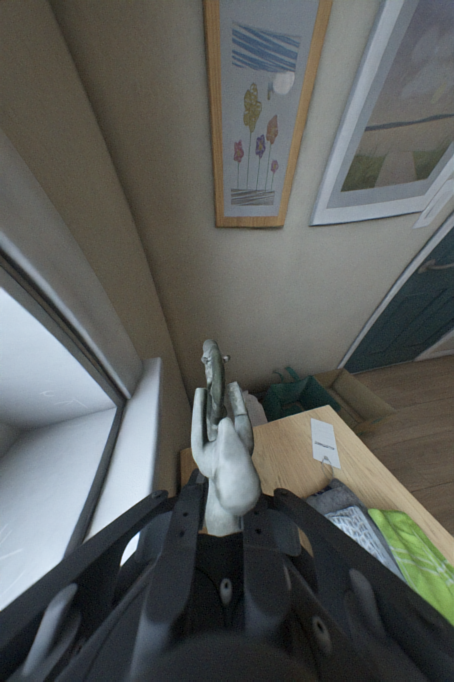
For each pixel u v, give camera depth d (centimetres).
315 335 110.5
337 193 62.1
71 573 6.6
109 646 5.2
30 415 16.4
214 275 67.4
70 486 13.9
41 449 16.0
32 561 11.7
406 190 69.6
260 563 5.6
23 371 13.6
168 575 5.3
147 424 18.3
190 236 57.3
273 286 78.4
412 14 48.8
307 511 8.8
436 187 72.1
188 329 79.7
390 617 6.1
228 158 48.9
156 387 22.2
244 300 78.5
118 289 25.9
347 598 6.7
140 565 8.7
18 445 16.4
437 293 119.3
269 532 6.9
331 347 124.9
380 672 5.6
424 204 74.5
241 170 51.0
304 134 52.3
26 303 11.4
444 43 53.1
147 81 41.6
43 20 31.0
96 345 15.6
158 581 5.2
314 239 70.5
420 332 147.1
